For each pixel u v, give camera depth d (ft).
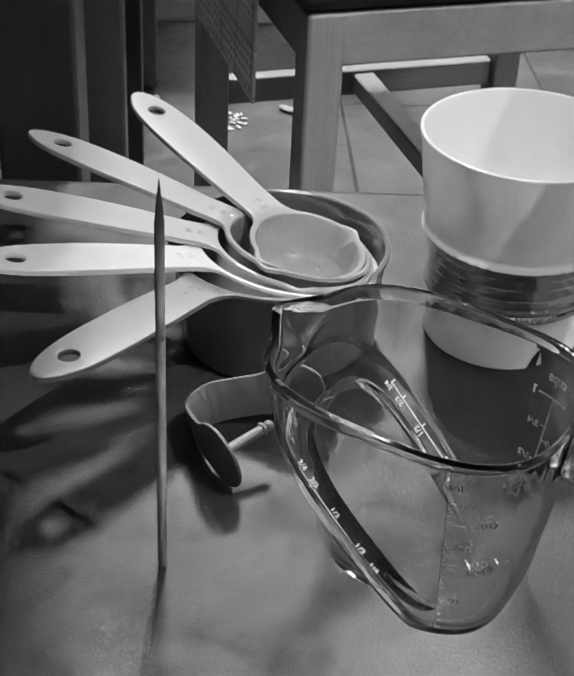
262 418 1.758
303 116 3.528
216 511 1.602
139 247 1.769
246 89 3.822
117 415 1.750
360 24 3.425
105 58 3.359
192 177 5.486
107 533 1.562
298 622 1.458
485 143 1.941
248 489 1.638
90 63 3.364
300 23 3.443
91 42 3.333
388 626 1.459
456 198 1.745
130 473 1.653
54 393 1.783
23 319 1.927
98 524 1.574
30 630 1.430
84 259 1.701
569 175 1.932
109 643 1.420
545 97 1.912
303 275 1.757
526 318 1.821
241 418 1.756
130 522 1.579
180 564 1.524
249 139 5.807
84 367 1.566
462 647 1.438
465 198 1.733
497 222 1.727
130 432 1.721
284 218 1.898
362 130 5.936
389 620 1.466
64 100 2.344
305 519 1.597
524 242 1.737
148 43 6.022
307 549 1.554
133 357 1.861
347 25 3.416
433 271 1.872
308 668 1.404
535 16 3.558
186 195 1.893
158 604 1.471
